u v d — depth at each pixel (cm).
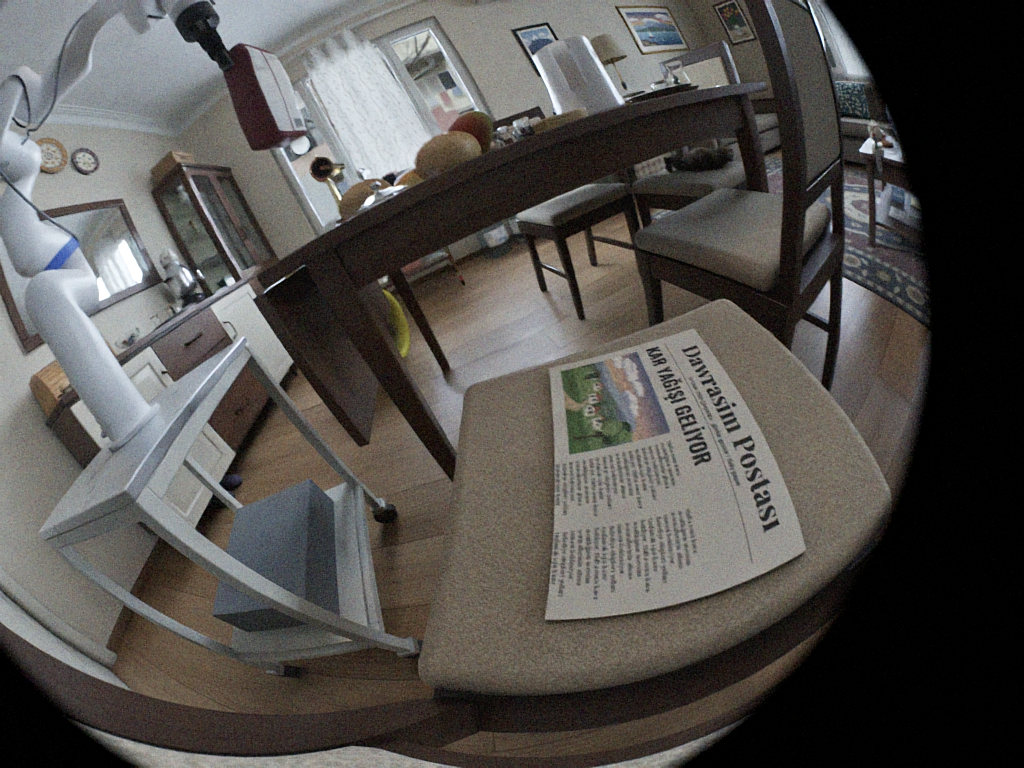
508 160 38.9
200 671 36.3
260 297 46.8
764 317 27.4
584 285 143.0
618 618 10.5
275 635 35.6
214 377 41.4
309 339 55.1
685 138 38.9
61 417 64.6
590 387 30.1
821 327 27.4
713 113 35.3
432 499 80.4
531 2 180.0
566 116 39.2
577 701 7.7
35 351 73.0
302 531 49.4
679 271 47.6
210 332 152.8
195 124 226.7
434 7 189.3
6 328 58.0
